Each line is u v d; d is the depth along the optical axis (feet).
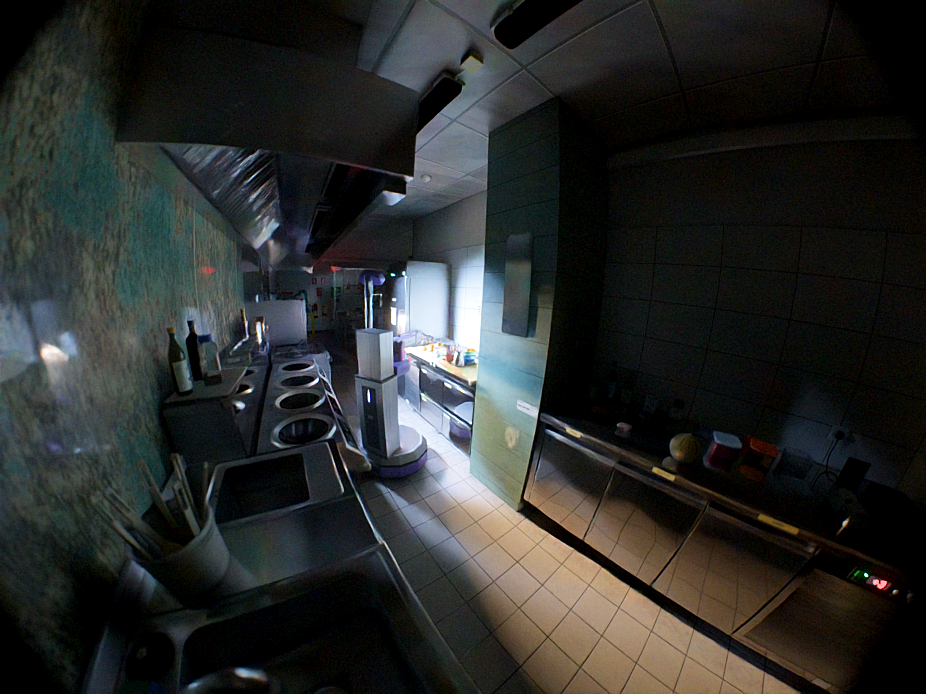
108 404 1.194
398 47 2.358
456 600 3.173
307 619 1.340
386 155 2.717
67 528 0.540
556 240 3.826
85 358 0.994
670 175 3.616
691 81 2.040
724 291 3.259
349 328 28.658
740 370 3.137
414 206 10.113
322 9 1.591
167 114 1.215
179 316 2.732
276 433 3.546
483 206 8.236
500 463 5.546
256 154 3.106
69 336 0.848
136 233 1.602
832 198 1.557
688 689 1.292
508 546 4.277
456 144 5.180
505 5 1.676
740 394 3.141
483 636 2.582
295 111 1.946
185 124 1.356
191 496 1.345
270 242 9.117
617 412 4.337
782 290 2.456
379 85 2.356
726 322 3.292
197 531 1.114
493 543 4.361
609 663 1.954
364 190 4.755
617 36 1.785
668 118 2.967
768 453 2.202
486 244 5.201
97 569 0.621
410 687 1.137
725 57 1.440
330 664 1.220
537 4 1.482
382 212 10.885
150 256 1.919
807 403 2.202
